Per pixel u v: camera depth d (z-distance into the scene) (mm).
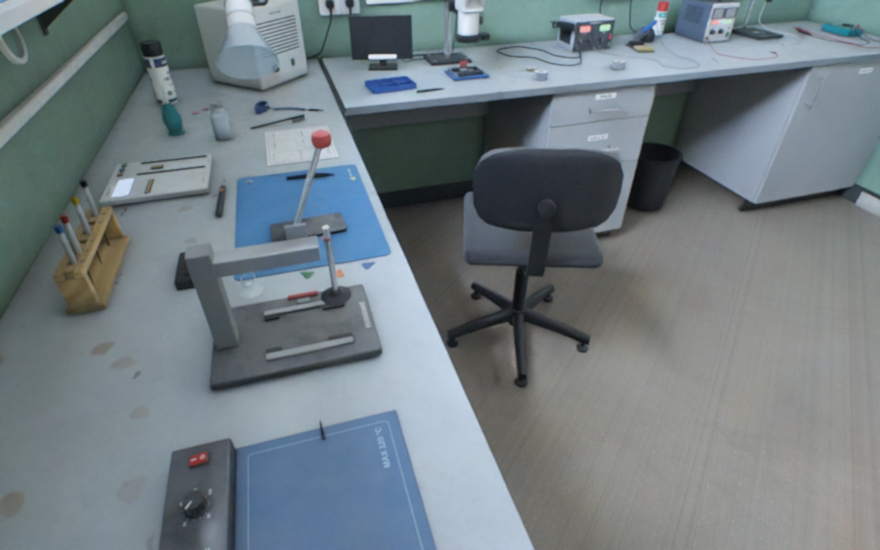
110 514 580
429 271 2294
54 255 1005
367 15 1980
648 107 2085
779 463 1509
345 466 622
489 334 1961
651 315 2045
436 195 2807
